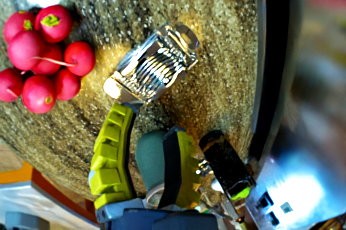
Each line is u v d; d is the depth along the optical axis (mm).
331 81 105
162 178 227
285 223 275
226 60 257
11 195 232
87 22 154
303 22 107
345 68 86
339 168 117
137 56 188
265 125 409
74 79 163
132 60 191
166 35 198
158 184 219
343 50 81
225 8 198
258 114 359
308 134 157
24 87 116
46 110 136
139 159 264
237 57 260
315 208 167
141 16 173
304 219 199
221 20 209
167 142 150
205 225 61
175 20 190
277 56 263
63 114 212
